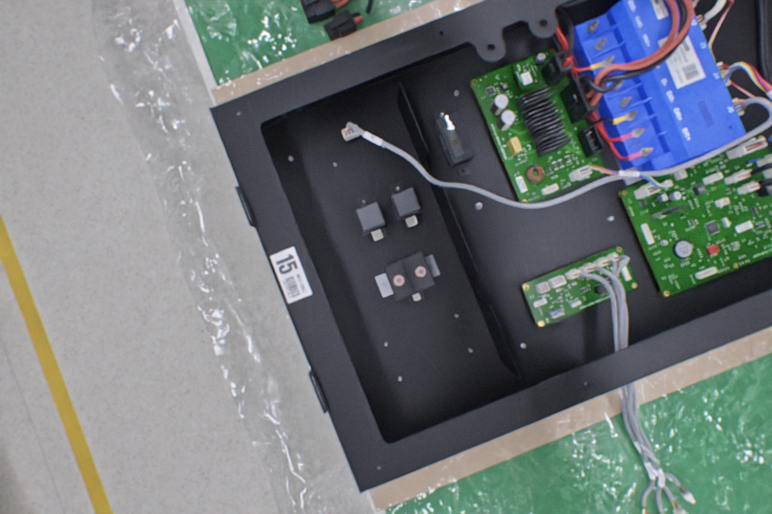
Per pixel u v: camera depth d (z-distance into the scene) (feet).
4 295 4.458
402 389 1.824
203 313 4.459
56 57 4.547
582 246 1.848
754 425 1.841
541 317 1.798
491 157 1.860
